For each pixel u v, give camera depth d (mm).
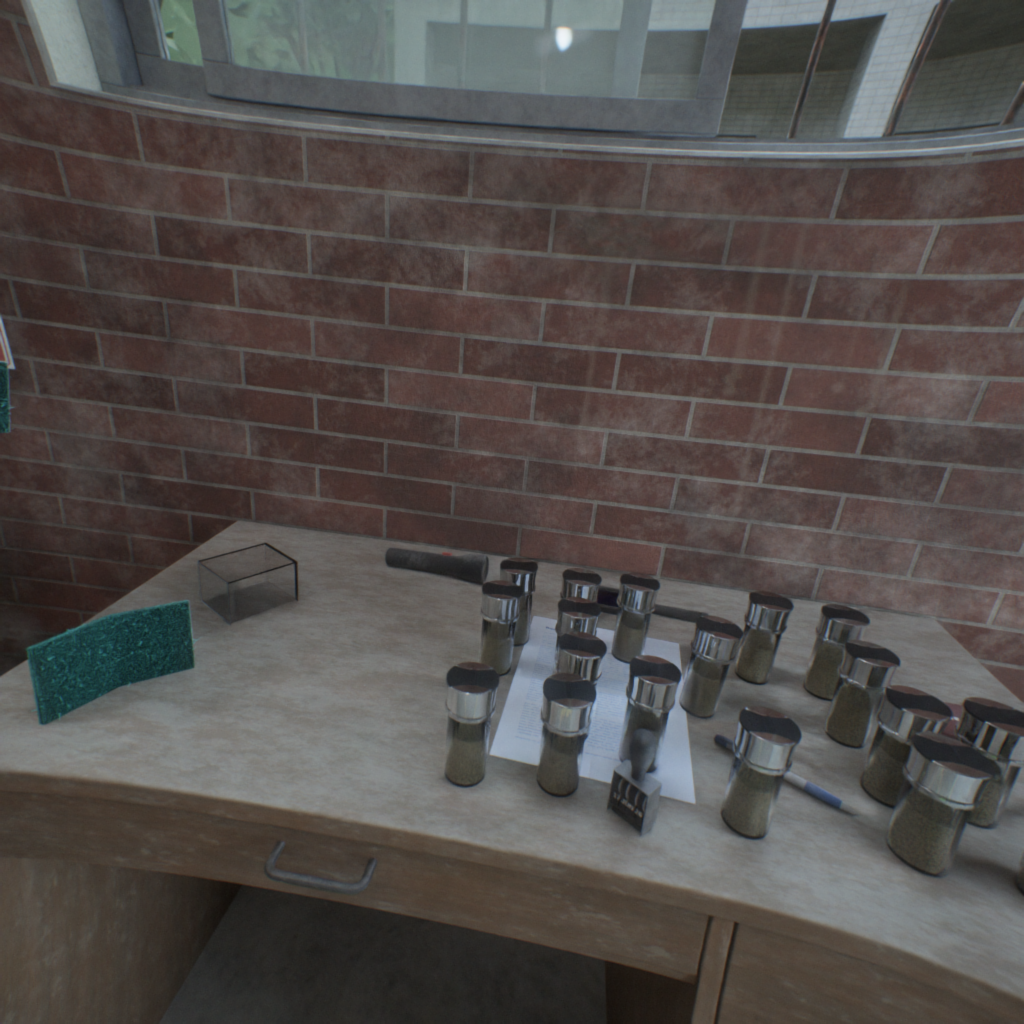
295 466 1157
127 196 1037
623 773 606
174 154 1004
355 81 1013
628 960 651
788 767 587
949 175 871
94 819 688
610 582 1083
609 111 974
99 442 1200
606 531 1109
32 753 653
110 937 976
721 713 785
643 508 1084
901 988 596
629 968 1006
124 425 1180
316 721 713
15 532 1298
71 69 1026
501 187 947
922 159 869
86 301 1108
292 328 1068
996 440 969
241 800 611
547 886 629
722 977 639
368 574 1039
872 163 875
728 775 690
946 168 869
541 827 606
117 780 626
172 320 1096
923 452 988
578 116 982
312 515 1187
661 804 645
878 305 929
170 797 621
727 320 963
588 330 997
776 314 951
